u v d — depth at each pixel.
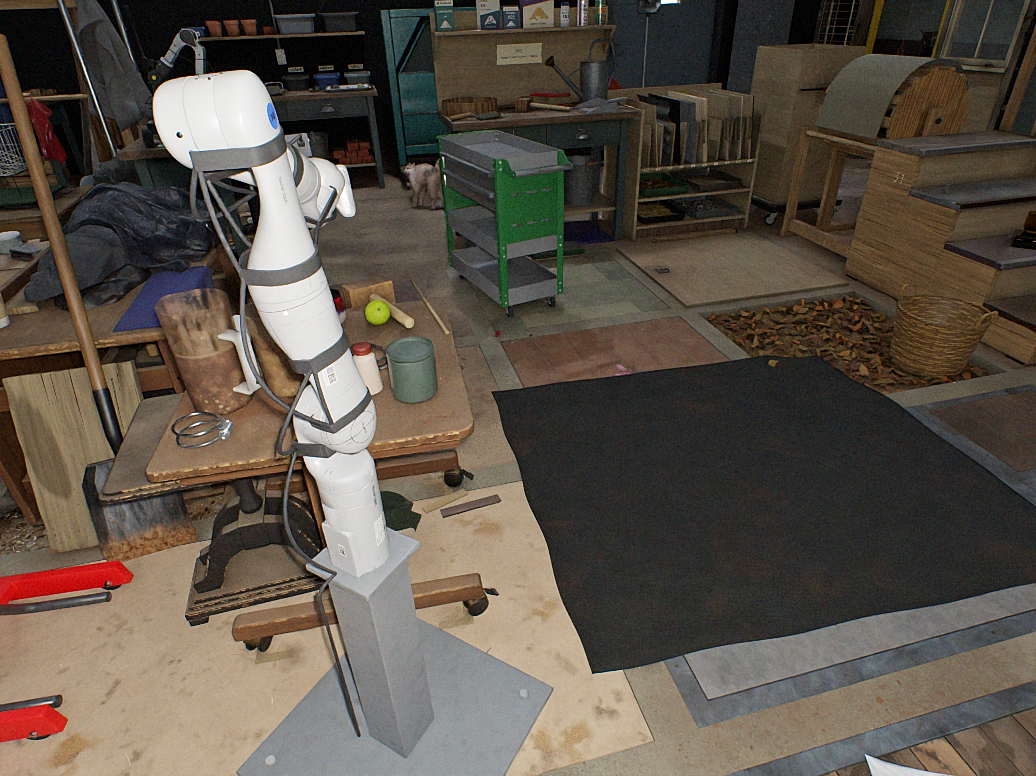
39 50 4.966
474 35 3.792
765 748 1.298
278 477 1.916
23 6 3.368
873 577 1.665
